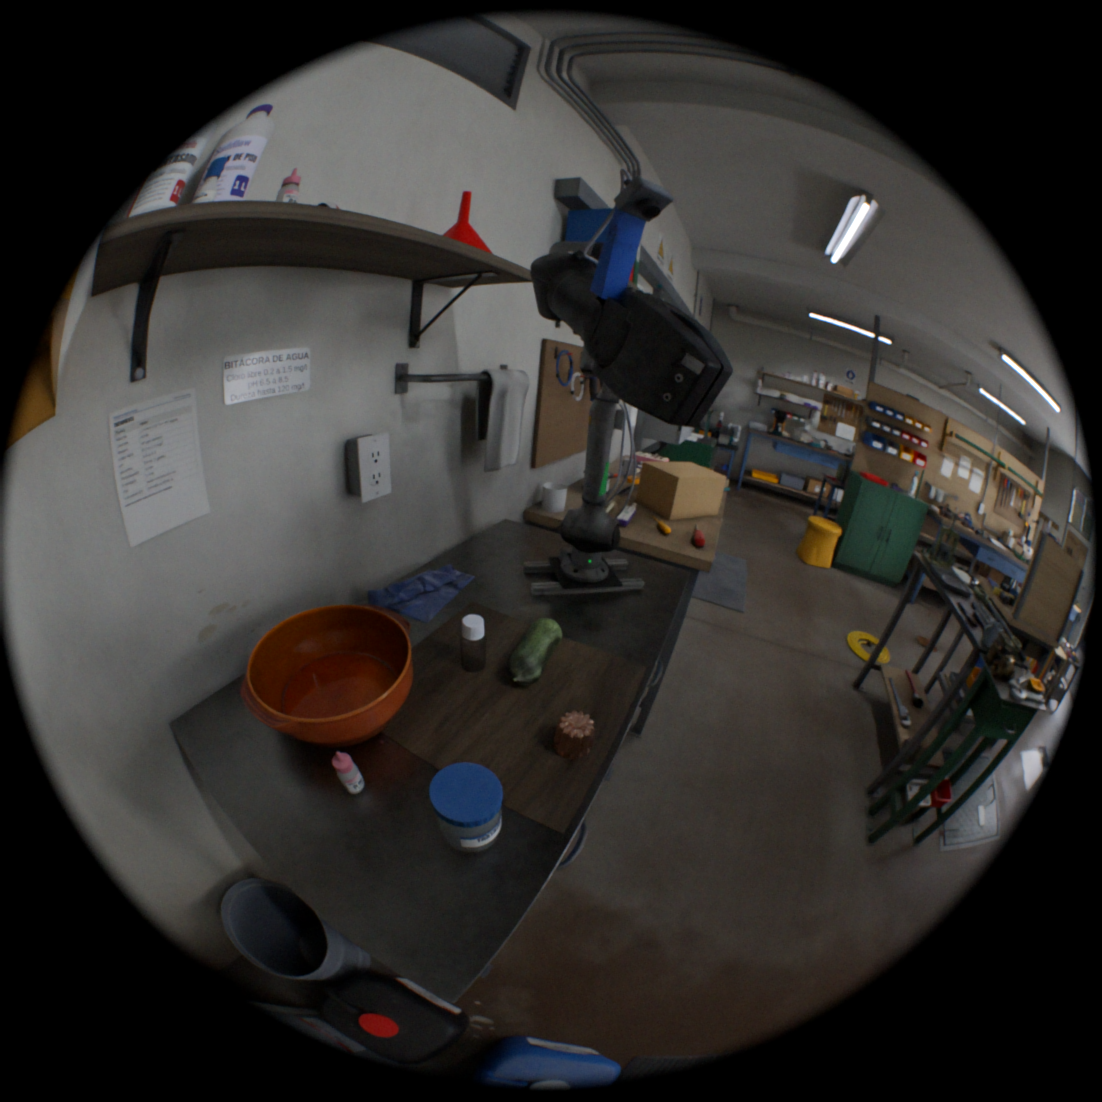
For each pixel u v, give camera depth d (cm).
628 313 27.7
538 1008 49.1
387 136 36.7
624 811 118.0
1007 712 47.7
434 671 59.2
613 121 85.9
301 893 23.9
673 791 125.5
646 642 70.8
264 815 31.2
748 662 195.4
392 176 44.1
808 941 55.6
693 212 195.3
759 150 90.7
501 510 118.8
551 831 37.4
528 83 49.2
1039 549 68.8
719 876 91.0
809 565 317.5
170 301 25.1
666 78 53.8
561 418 133.3
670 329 24.8
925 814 85.6
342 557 69.0
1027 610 79.4
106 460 24.9
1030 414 169.2
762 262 248.2
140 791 29.0
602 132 85.4
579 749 46.1
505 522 115.4
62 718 16.2
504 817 38.6
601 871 96.5
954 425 229.6
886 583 292.7
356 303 53.0
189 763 41.0
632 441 64.2
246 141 13.2
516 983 57.8
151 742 33.9
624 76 58.4
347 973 41.4
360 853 31.0
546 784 43.2
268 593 55.4
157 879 23.1
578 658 65.4
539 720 52.6
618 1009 47.8
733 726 154.7
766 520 418.1
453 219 61.7
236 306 35.0
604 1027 40.9
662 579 92.8
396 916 25.0
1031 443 244.4
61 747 13.7
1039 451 219.5
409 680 49.1
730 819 112.1
